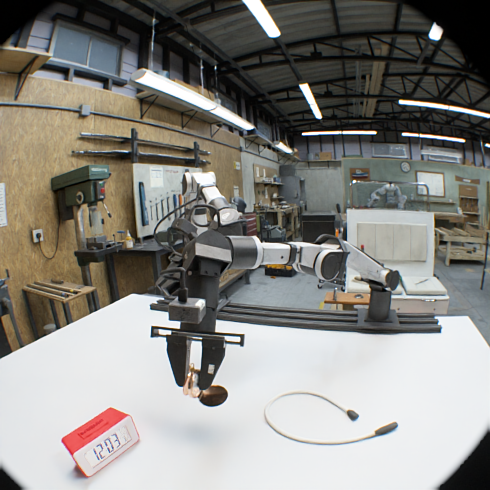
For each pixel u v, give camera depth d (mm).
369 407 430
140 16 2279
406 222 1938
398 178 6417
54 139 1762
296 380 559
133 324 890
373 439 347
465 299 2546
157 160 3029
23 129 1468
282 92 5390
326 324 764
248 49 3620
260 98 6051
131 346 743
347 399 469
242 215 4298
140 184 2497
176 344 424
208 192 761
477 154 7059
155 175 2715
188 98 2455
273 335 776
